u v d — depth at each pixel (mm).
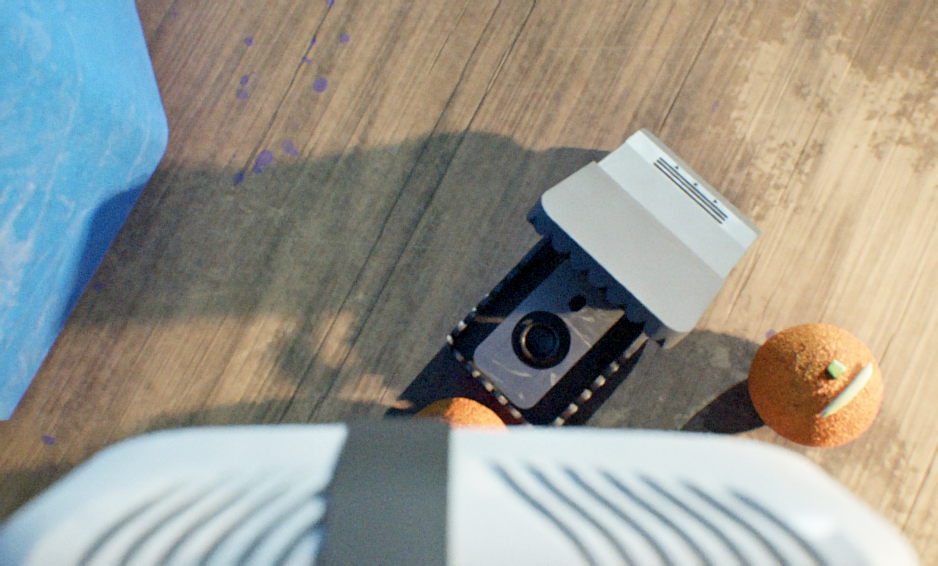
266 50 299
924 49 285
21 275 229
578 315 250
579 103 289
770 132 283
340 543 64
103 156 240
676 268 215
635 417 269
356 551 63
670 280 209
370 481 68
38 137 208
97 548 68
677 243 225
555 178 284
